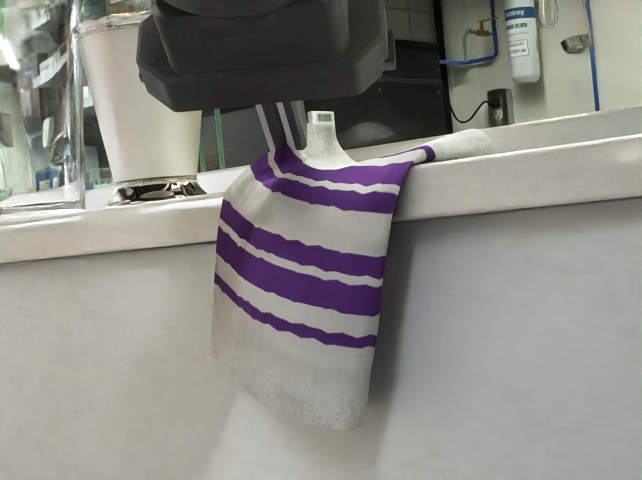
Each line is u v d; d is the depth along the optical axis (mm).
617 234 564
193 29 596
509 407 604
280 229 636
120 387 778
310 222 624
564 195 557
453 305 621
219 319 688
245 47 606
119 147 821
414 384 638
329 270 611
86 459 802
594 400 576
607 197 545
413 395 639
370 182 614
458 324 620
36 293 825
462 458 622
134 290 766
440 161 636
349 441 667
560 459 588
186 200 706
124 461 779
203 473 737
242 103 635
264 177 680
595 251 572
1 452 858
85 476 803
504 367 605
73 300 802
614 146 541
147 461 766
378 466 655
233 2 555
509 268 600
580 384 580
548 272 587
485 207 583
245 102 635
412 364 639
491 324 608
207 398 731
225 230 681
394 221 619
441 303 626
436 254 626
